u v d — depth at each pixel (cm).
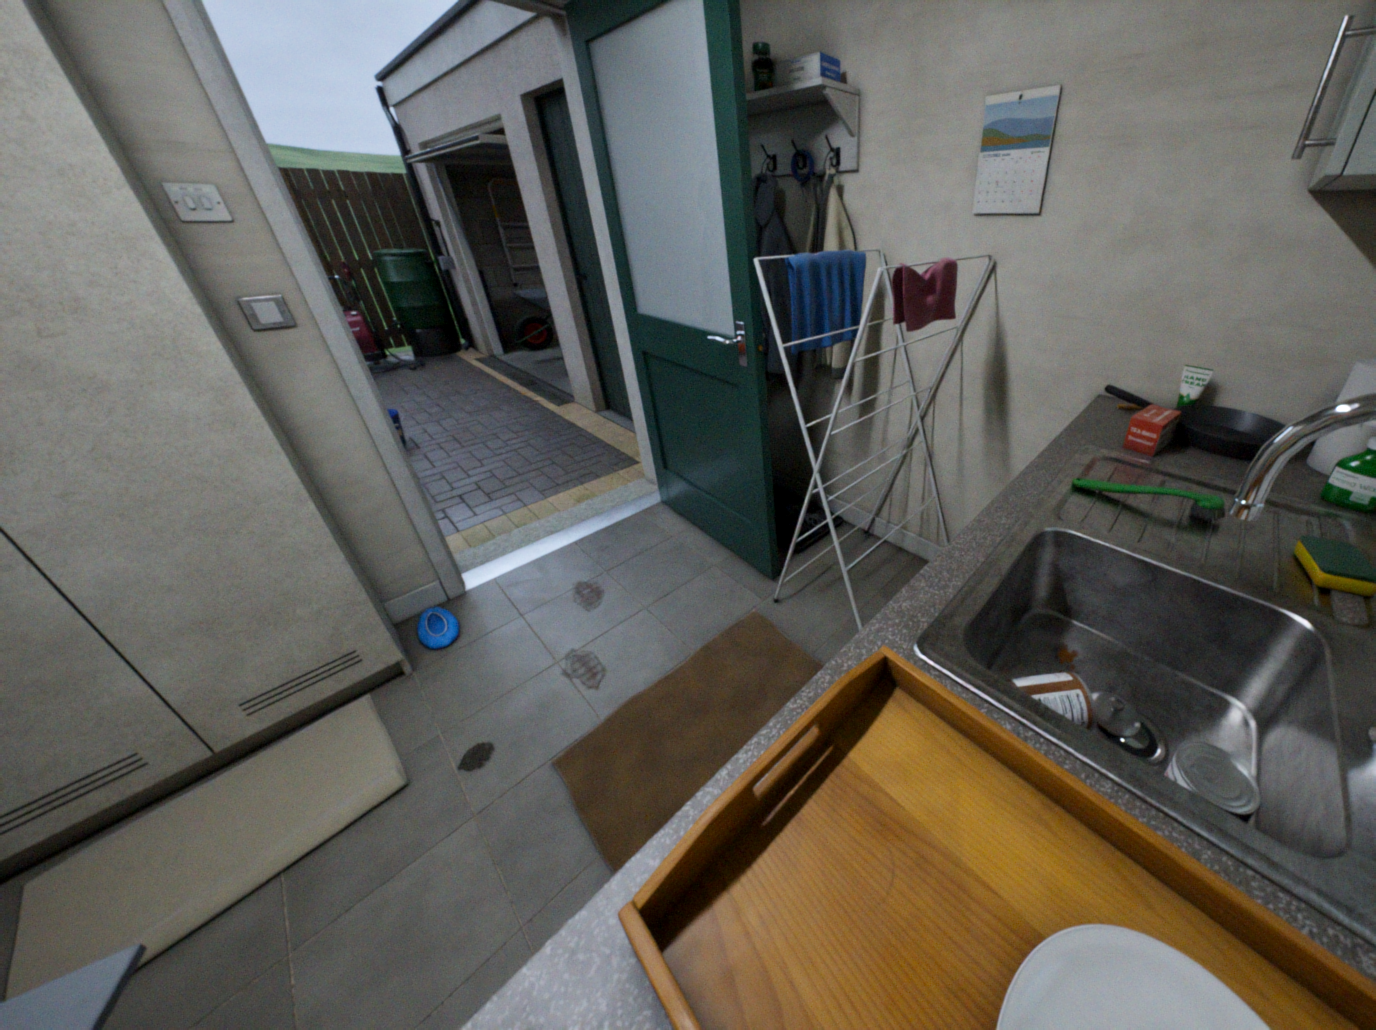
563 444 318.7
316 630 135.0
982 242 151.0
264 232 129.4
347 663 142.7
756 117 189.9
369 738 137.8
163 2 108.5
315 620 134.2
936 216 157.8
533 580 199.2
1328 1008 31.2
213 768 130.4
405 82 393.0
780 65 157.6
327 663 139.0
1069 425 121.8
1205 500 83.4
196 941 99.7
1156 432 103.6
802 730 42.8
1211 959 33.3
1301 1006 31.3
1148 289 127.0
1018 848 39.1
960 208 151.8
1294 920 35.8
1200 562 73.7
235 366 111.7
